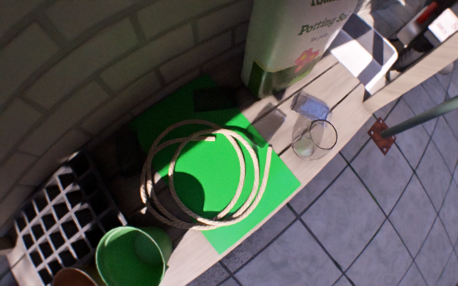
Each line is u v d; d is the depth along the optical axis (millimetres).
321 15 249
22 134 219
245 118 457
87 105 303
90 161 348
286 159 442
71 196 338
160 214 382
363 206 631
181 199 393
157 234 293
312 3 220
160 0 240
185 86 467
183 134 433
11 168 234
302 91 498
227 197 404
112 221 355
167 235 362
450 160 746
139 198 386
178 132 433
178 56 383
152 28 277
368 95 524
